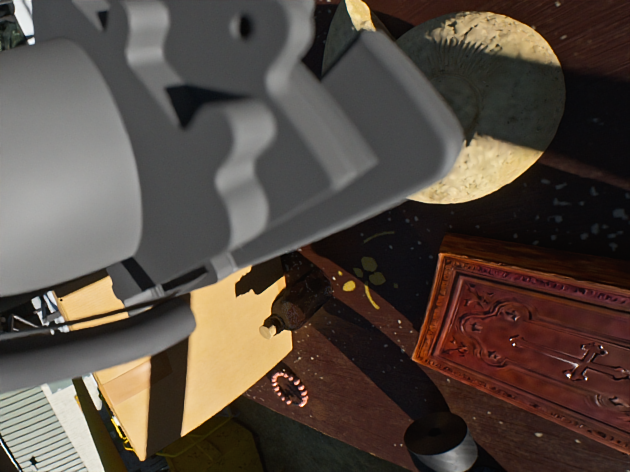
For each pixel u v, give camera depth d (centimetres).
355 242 19.3
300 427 202.8
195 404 25.7
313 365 27.6
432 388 13.2
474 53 5.7
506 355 6.8
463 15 5.6
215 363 26.1
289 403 32.6
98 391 654.7
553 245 5.2
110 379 22.7
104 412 684.8
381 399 18.5
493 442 7.9
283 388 34.2
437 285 10.9
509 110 5.2
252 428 291.7
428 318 11.8
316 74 17.1
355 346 21.3
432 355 11.5
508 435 7.0
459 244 9.6
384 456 17.9
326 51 13.1
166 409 24.7
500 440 7.4
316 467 186.1
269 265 27.7
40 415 646.5
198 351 25.3
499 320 7.2
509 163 6.0
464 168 8.0
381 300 17.7
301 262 26.1
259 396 40.9
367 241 18.1
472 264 8.6
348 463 146.8
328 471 170.3
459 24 5.8
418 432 12.6
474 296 8.6
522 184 6.3
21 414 638.9
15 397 645.1
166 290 9.5
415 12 8.5
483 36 5.1
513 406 7.0
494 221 8.2
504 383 6.7
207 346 25.6
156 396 24.2
